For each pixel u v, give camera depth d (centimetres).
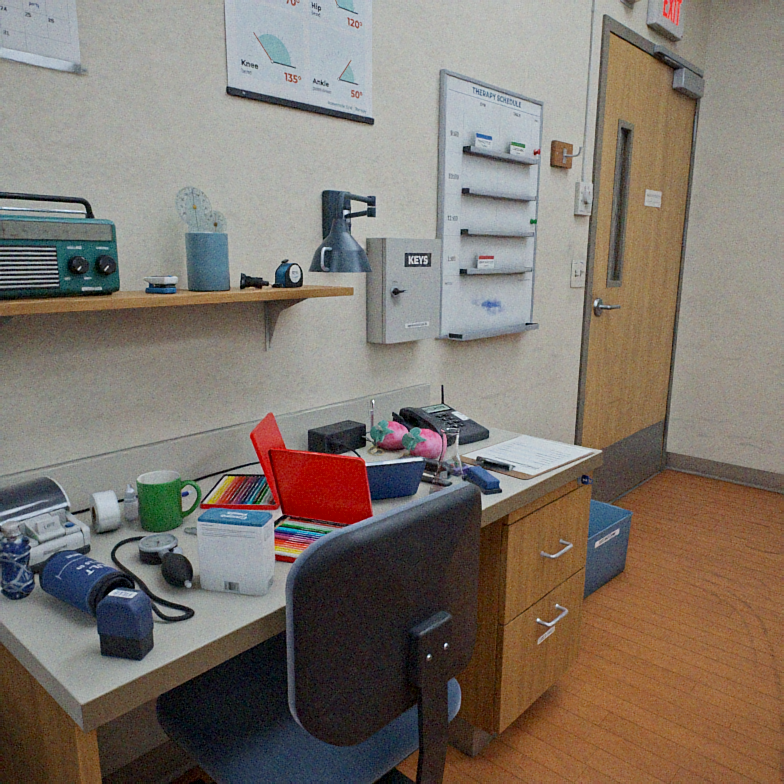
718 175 355.1
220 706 119.3
